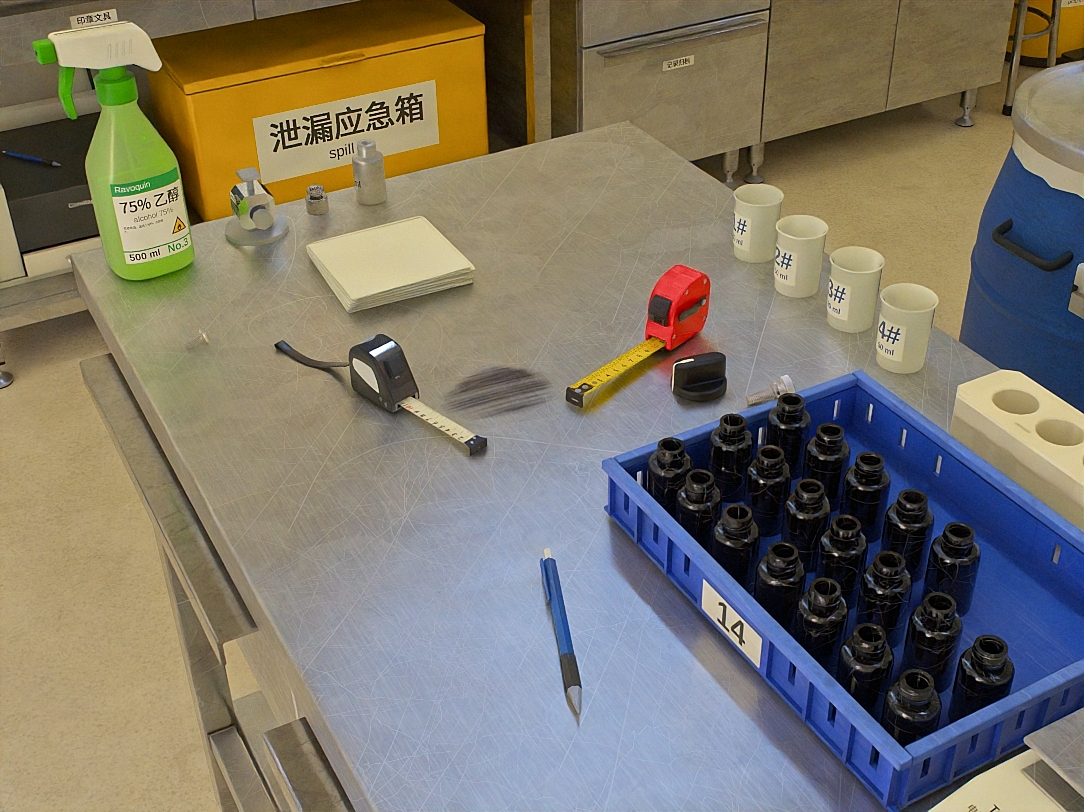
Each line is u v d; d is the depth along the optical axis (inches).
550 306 46.99
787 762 30.70
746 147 132.11
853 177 126.37
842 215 120.30
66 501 89.70
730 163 123.15
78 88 115.83
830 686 29.97
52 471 92.36
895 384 42.76
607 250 50.14
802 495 34.31
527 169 55.81
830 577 33.64
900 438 38.94
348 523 37.77
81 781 70.85
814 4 116.45
